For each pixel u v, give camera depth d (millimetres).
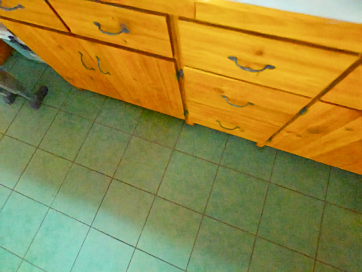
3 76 1185
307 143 902
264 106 745
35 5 674
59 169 1303
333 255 1014
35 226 1206
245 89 688
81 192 1242
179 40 610
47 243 1169
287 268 1016
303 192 1117
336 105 600
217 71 651
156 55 710
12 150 1380
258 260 1039
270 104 718
